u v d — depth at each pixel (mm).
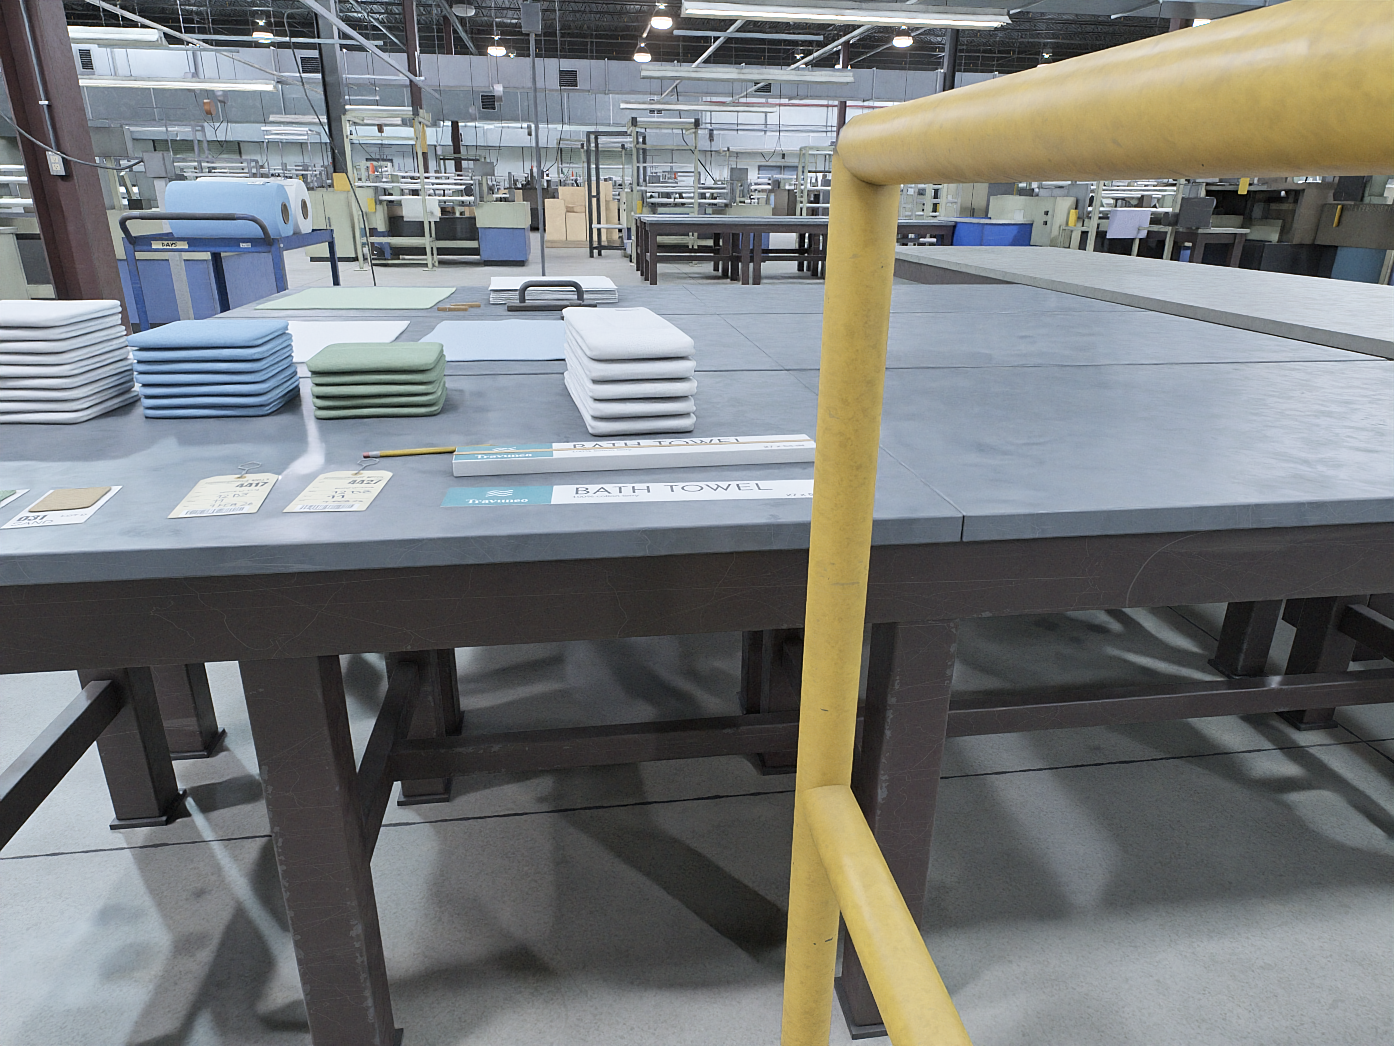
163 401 1154
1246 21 242
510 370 1508
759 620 895
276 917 1331
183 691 1652
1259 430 1179
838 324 612
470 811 1563
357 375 1161
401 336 1841
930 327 2064
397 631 841
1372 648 1684
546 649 2119
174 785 1569
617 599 864
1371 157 209
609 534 807
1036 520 868
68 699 1887
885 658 984
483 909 1350
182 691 1652
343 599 822
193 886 1387
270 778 900
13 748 1721
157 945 1279
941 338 1907
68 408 1130
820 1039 845
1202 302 2638
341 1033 1029
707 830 1524
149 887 1384
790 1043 852
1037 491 923
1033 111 338
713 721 1335
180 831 1505
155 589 793
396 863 1440
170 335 1137
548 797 1602
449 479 936
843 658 698
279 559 770
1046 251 5034
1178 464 1023
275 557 768
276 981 1223
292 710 878
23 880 1395
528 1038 1146
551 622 862
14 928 1305
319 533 785
